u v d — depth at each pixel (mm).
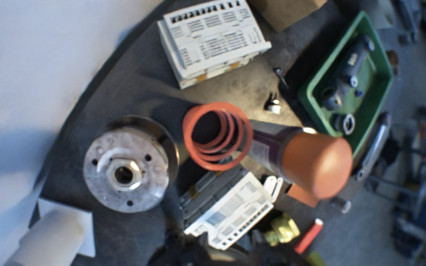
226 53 199
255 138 231
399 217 2087
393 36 404
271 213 369
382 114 404
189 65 192
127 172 244
